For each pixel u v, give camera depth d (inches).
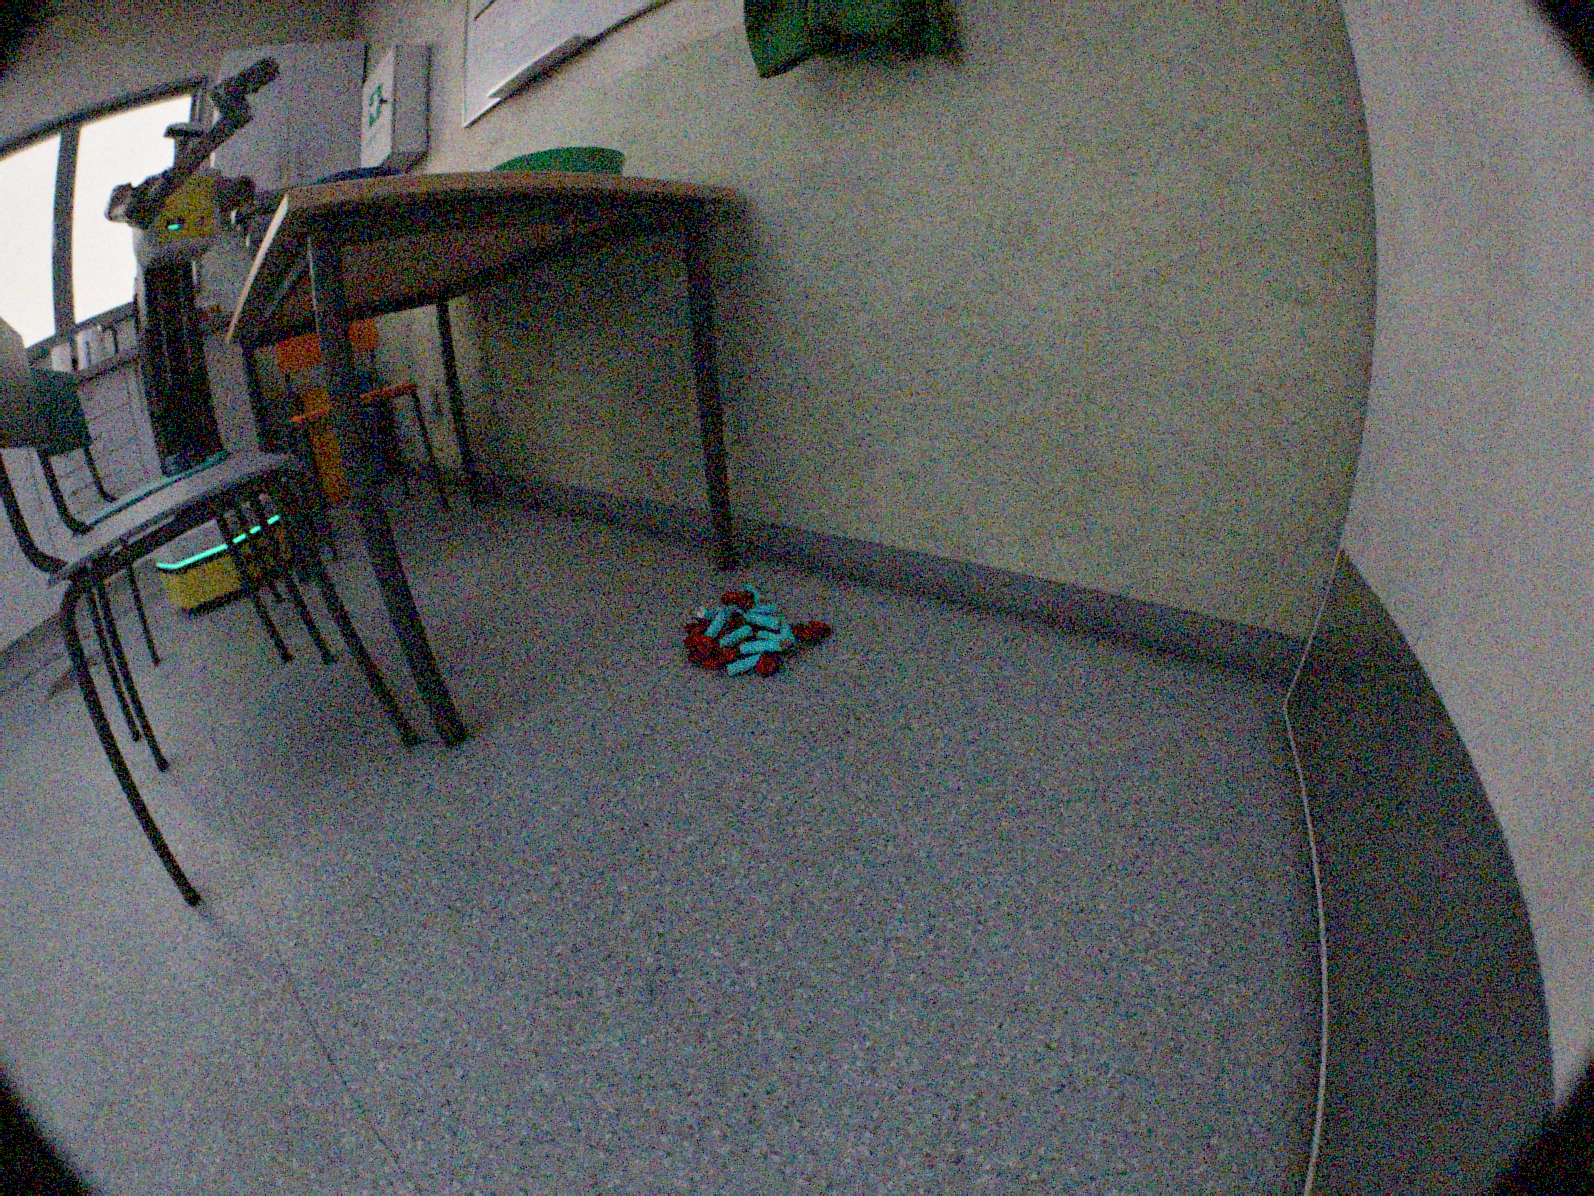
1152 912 17.26
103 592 18.69
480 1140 10.38
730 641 35.67
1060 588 35.48
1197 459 27.48
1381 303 14.98
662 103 35.90
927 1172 10.21
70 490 34.54
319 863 19.83
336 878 19.28
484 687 33.68
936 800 24.53
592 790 25.98
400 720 27.58
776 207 35.46
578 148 29.05
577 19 34.85
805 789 25.80
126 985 9.00
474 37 41.77
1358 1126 4.88
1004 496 35.46
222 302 60.98
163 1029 8.44
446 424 74.61
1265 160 18.04
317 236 16.66
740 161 35.15
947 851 21.88
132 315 45.85
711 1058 14.35
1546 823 3.98
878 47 26.37
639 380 49.17
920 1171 10.28
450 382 62.06
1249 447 25.34
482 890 20.16
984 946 17.58
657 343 46.33
